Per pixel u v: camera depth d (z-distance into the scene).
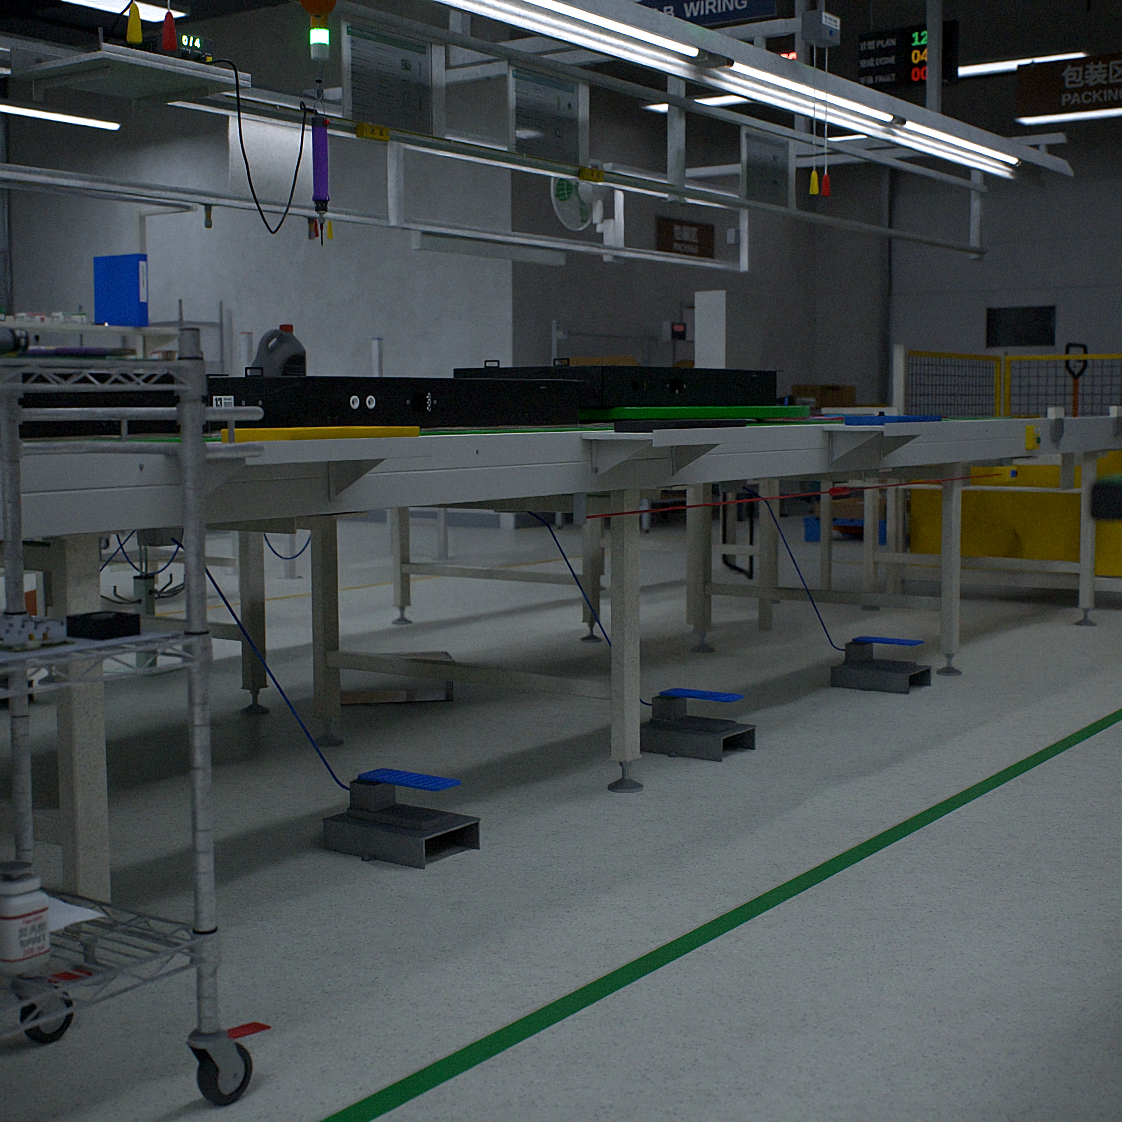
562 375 3.974
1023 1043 2.185
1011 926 2.677
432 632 6.212
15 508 2.121
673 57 4.490
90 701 2.414
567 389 3.643
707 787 3.672
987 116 13.903
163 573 8.478
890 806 3.486
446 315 11.569
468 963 2.520
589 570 5.912
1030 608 6.824
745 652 5.665
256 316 12.636
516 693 4.886
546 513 11.664
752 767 3.871
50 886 2.933
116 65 2.961
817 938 2.627
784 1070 2.105
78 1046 2.194
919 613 6.685
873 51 7.987
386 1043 2.203
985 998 2.353
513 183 11.186
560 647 5.809
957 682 5.028
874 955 2.543
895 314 14.394
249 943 2.618
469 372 4.136
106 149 13.478
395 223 5.686
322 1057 2.156
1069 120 12.459
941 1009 2.312
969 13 13.921
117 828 3.338
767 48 14.005
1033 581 6.895
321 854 3.139
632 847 3.177
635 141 12.396
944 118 5.745
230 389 3.067
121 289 7.204
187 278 13.042
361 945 2.606
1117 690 4.867
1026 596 7.248
